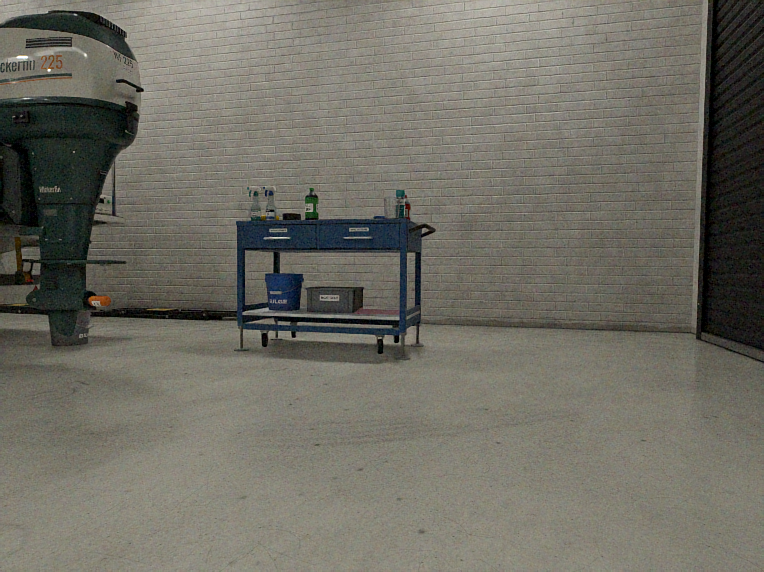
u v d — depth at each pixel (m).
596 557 1.004
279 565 0.968
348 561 0.983
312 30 5.373
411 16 5.119
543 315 4.935
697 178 4.550
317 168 5.424
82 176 2.783
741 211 3.533
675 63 4.573
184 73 5.756
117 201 6.039
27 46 2.610
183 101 5.773
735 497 1.276
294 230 3.321
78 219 2.834
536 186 4.901
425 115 5.127
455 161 5.075
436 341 3.976
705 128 4.136
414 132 5.160
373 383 2.507
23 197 2.835
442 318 5.171
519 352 3.481
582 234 4.820
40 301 2.900
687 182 4.590
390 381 2.554
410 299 5.242
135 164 5.958
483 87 4.980
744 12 3.544
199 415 1.942
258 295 5.651
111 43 2.712
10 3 6.290
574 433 1.765
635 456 1.551
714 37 4.061
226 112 5.651
